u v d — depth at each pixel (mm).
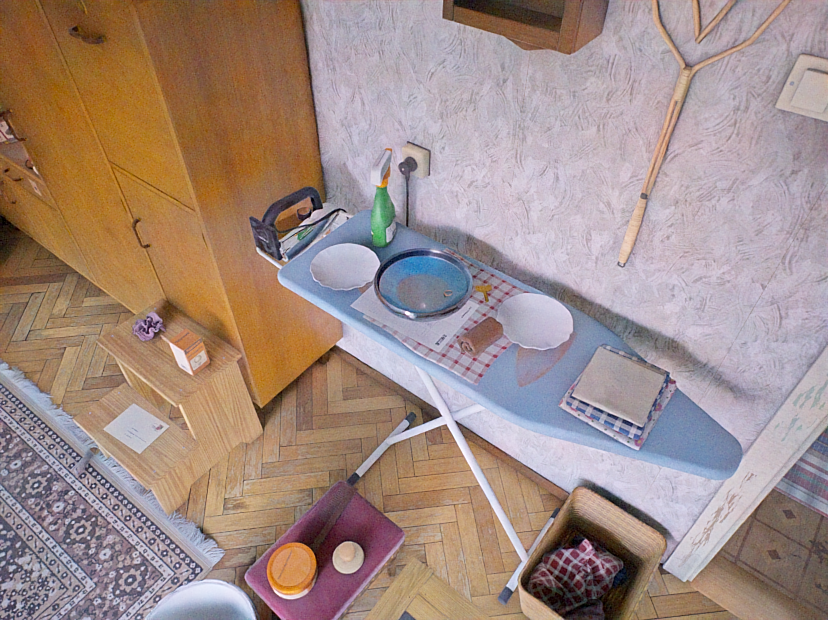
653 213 1154
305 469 2017
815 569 1793
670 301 1245
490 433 1990
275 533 1867
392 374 2181
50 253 2791
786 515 1905
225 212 1504
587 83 1088
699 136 1020
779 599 1730
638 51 1003
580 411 1130
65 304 2562
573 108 1133
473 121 1295
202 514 1911
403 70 1336
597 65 1058
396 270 1386
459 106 1296
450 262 1390
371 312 1338
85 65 1374
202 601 1569
